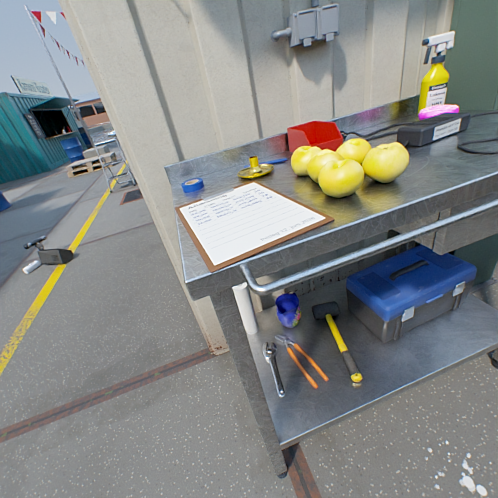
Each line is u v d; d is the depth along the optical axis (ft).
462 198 1.447
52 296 6.734
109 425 3.564
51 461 3.327
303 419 2.500
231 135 2.703
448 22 2.812
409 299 2.737
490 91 2.656
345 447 2.818
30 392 4.309
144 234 8.903
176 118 2.542
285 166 2.382
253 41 2.435
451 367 2.667
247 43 2.425
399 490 2.457
